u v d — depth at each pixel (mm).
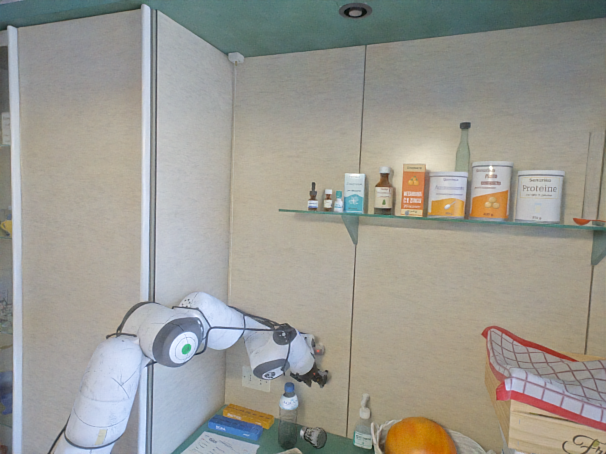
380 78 1237
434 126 1186
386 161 1244
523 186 967
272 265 1413
